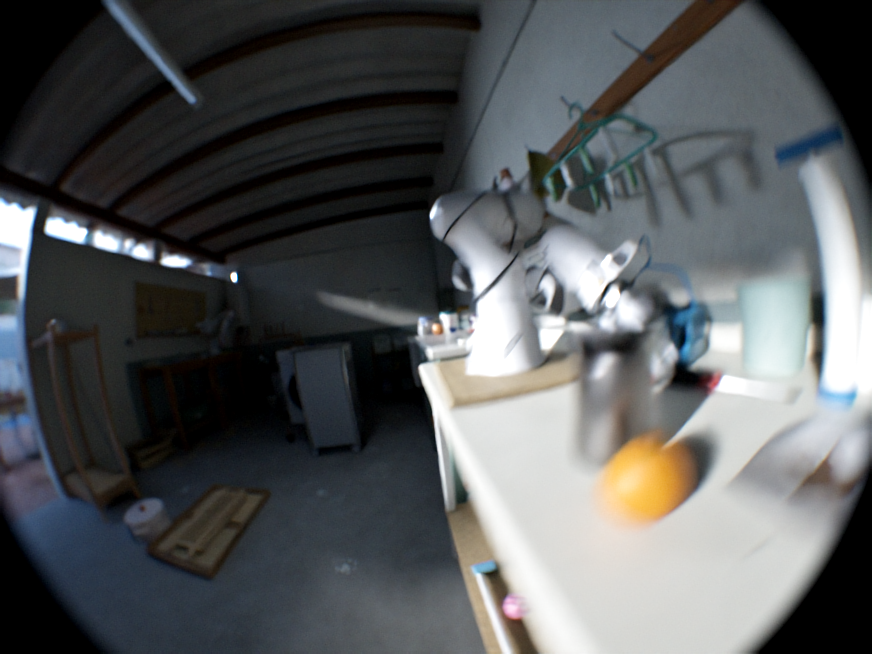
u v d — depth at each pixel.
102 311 0.938
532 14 0.410
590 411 0.139
